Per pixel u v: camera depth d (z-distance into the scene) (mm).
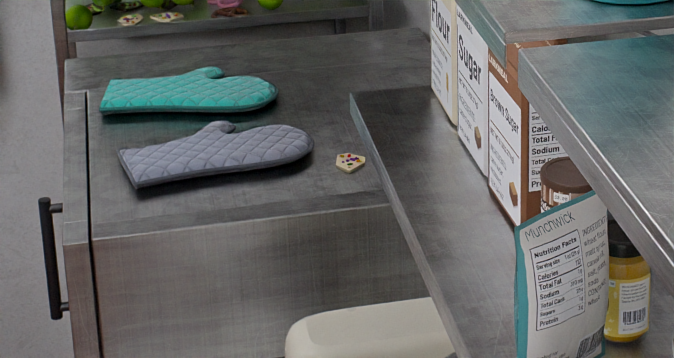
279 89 2700
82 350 2219
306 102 2644
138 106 2580
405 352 2013
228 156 2368
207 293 2244
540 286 1375
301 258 2268
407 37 2953
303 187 2327
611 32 1278
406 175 1887
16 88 3509
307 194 2304
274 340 2299
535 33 1260
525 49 1212
